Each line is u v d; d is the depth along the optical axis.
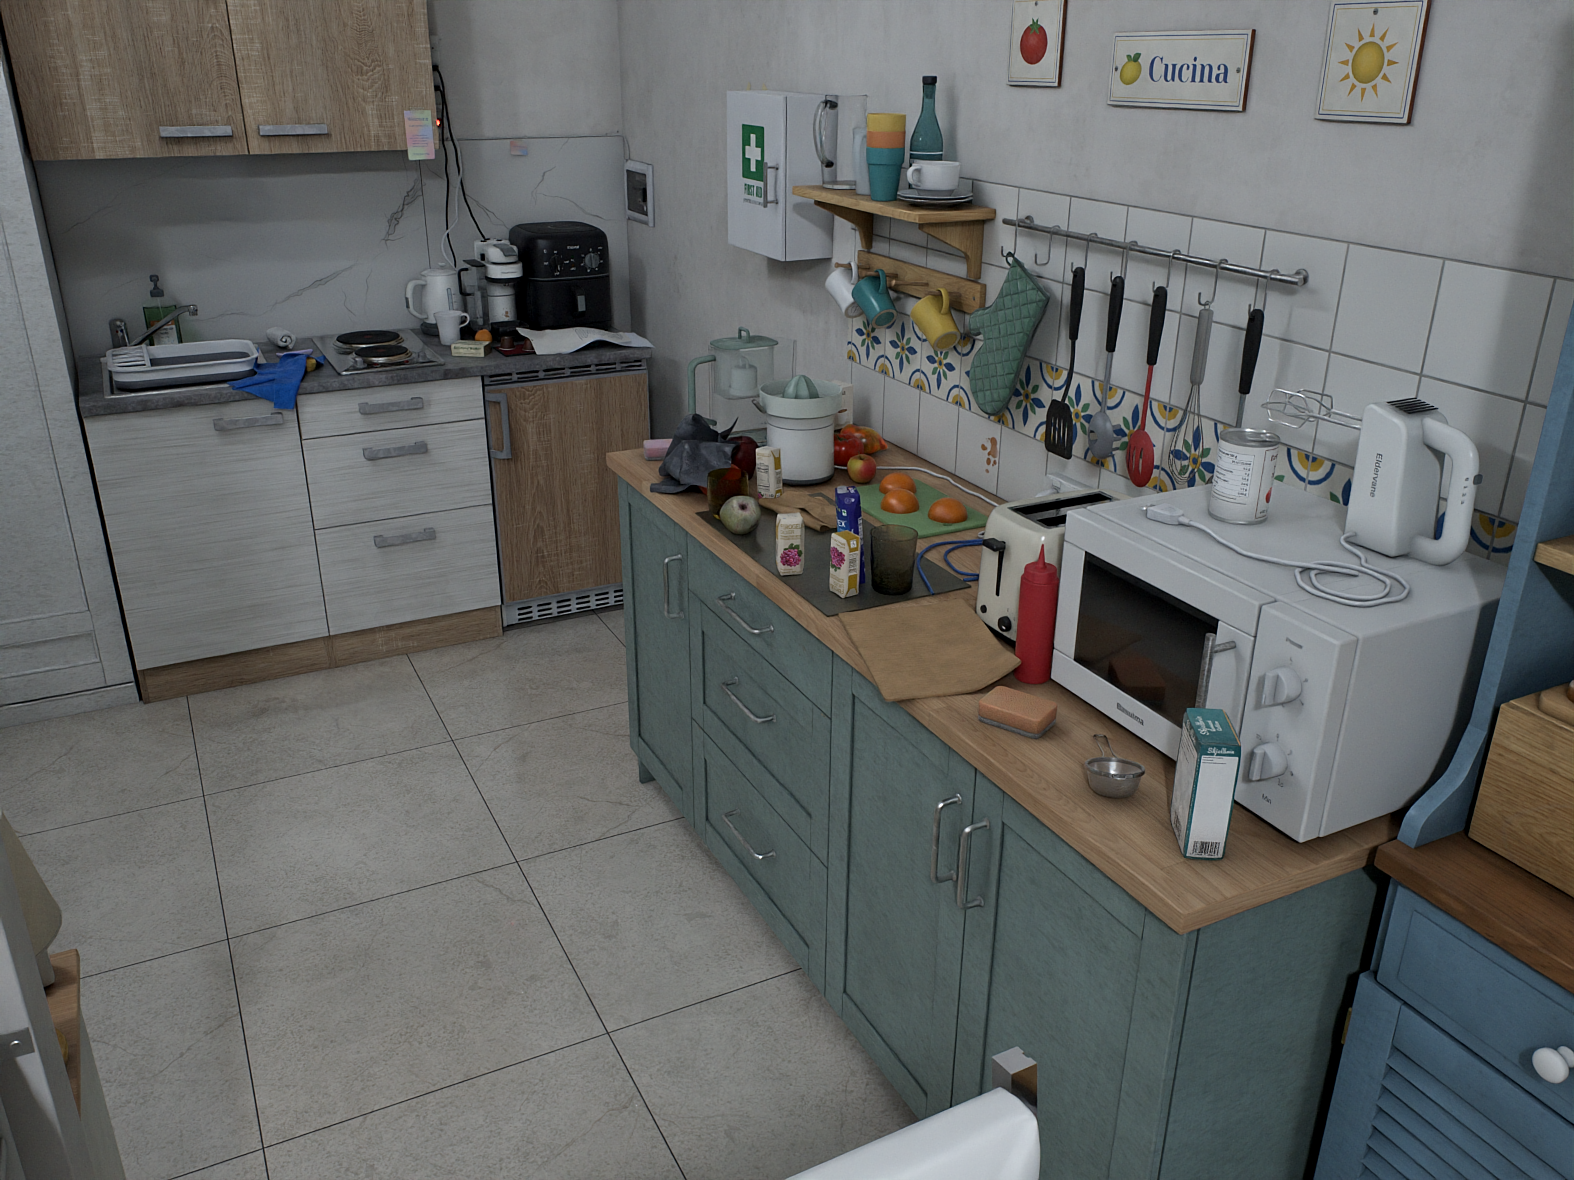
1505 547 1.626
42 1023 1.314
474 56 3.849
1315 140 1.789
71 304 3.589
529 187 4.046
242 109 3.349
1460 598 1.469
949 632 1.994
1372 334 1.749
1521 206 1.544
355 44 3.405
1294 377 1.880
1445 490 1.690
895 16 2.649
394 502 3.638
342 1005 2.452
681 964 2.568
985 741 1.699
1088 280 2.244
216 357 3.620
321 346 3.754
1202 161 1.979
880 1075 2.298
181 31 3.219
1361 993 1.510
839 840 2.158
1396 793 1.514
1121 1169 1.588
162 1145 2.140
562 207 4.115
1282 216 1.861
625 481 2.831
